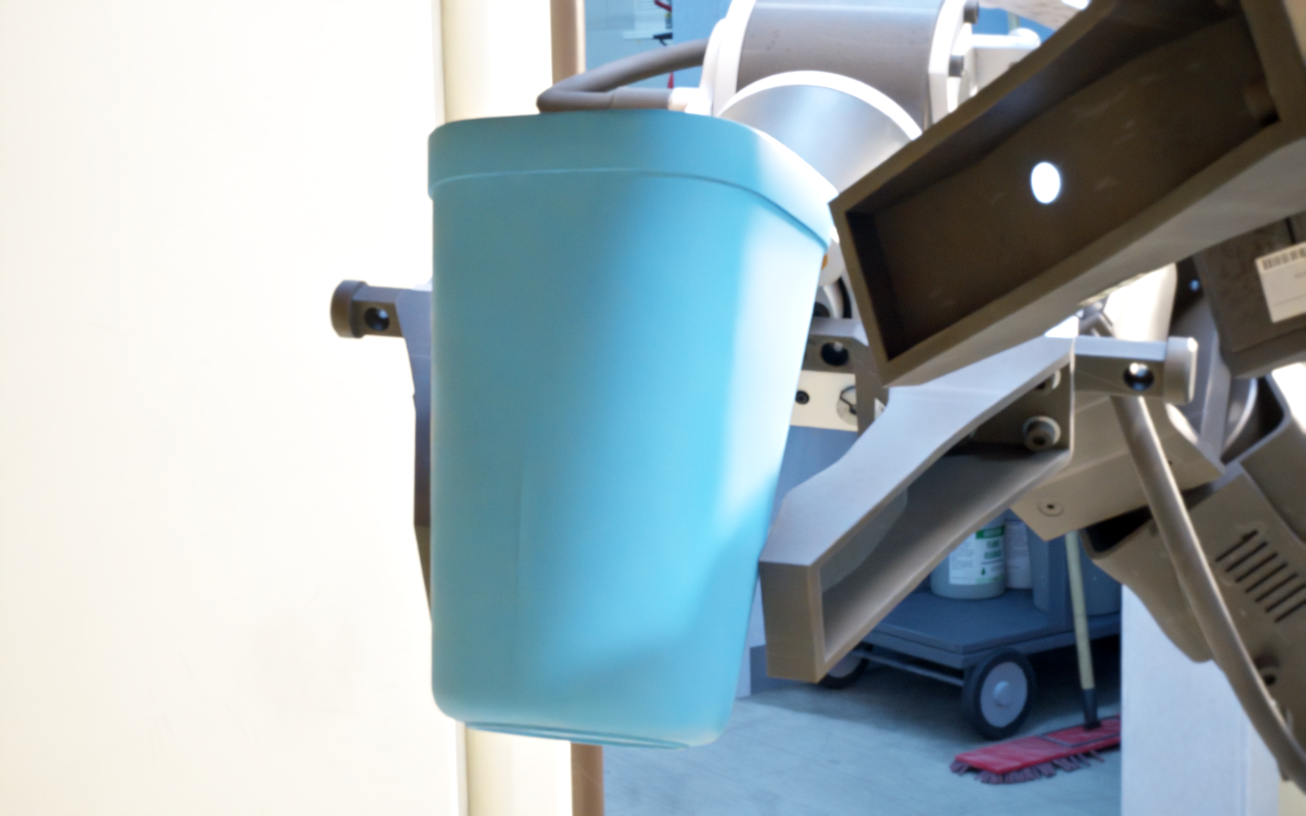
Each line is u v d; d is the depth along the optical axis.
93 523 0.787
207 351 0.805
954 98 0.536
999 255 0.285
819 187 0.395
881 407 0.442
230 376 0.811
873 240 0.296
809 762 4.276
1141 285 0.565
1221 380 0.583
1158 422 0.555
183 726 0.813
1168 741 2.279
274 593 0.829
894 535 0.425
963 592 4.758
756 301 0.378
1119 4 0.240
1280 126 0.220
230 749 0.825
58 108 0.766
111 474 0.789
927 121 0.527
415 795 0.872
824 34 0.534
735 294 0.372
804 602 0.387
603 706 0.361
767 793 4.098
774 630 0.392
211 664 0.818
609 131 0.370
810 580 0.384
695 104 0.538
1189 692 2.250
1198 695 2.241
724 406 0.371
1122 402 0.529
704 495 0.369
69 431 0.779
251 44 0.804
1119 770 4.184
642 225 0.367
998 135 0.277
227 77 0.800
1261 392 0.590
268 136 0.811
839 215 0.294
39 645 0.780
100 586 0.791
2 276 0.760
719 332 0.370
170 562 0.805
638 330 0.366
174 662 0.809
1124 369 0.444
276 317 0.819
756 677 4.759
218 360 0.808
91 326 0.780
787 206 0.384
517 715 0.364
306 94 0.818
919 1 0.537
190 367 0.802
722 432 0.371
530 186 0.376
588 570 0.362
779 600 0.388
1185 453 0.560
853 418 0.476
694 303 0.368
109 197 0.779
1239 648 0.536
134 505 0.795
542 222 0.374
